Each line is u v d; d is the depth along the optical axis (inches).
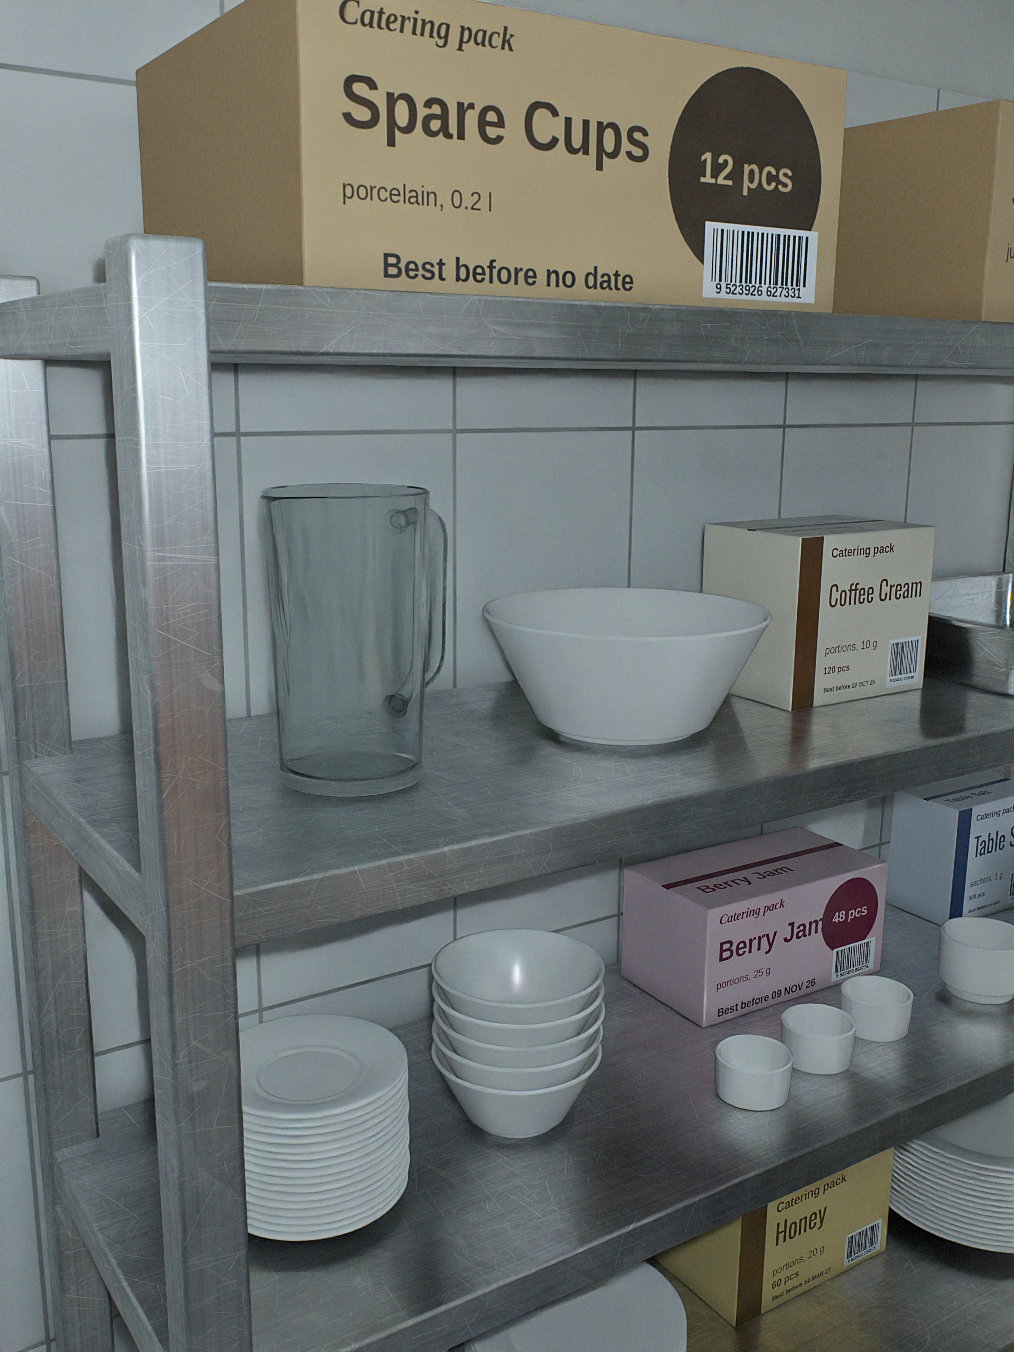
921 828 57.94
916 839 58.26
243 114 29.41
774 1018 49.18
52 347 29.46
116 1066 42.66
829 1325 51.06
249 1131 35.08
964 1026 48.71
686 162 32.35
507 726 41.63
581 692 38.26
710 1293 51.87
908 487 58.33
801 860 52.26
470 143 29.13
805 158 34.35
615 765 37.51
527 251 30.44
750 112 33.10
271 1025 39.36
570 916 52.26
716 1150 40.69
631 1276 48.52
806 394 53.77
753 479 53.08
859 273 42.63
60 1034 39.65
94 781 35.55
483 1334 45.36
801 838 54.79
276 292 25.93
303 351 26.50
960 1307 52.13
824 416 54.59
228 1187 29.30
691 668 37.67
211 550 26.16
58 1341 42.71
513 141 29.69
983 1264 54.70
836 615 44.06
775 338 33.43
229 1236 29.57
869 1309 51.97
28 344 31.20
